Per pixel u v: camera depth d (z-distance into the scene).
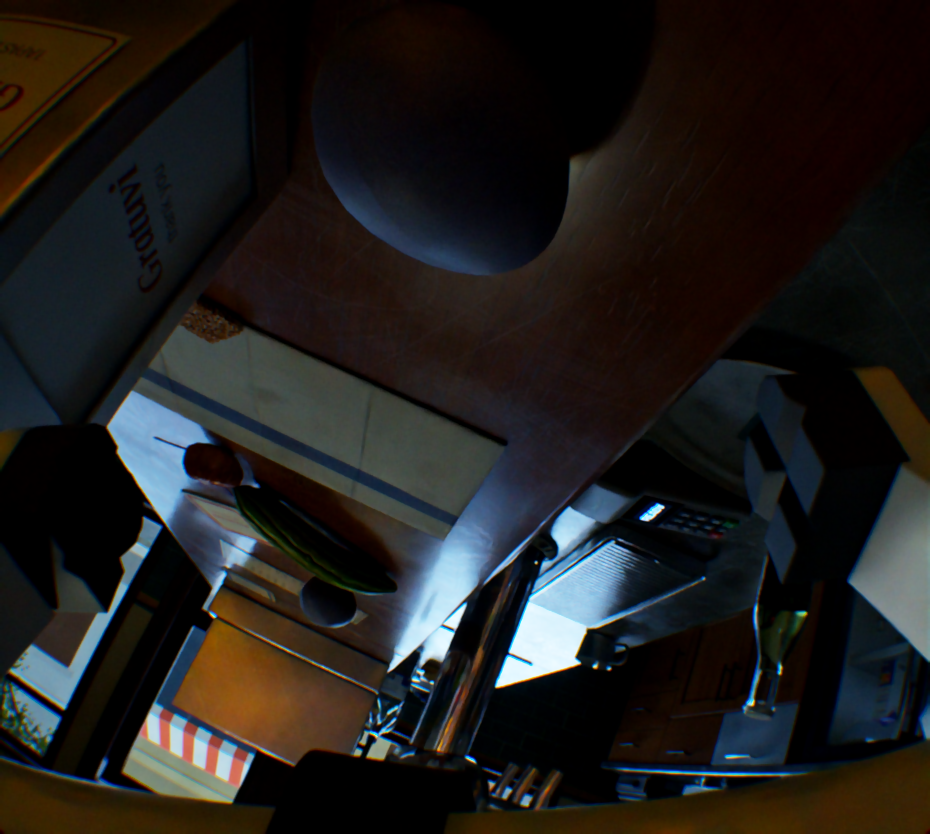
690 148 0.168
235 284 0.314
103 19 0.136
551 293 0.238
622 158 0.180
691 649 3.052
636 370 0.255
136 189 0.153
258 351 0.358
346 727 1.160
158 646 3.492
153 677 3.510
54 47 0.129
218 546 0.908
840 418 0.061
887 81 0.127
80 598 0.071
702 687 2.778
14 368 0.130
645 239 0.201
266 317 0.329
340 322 0.307
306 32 0.180
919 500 0.054
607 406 0.282
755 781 2.154
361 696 1.190
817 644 2.140
